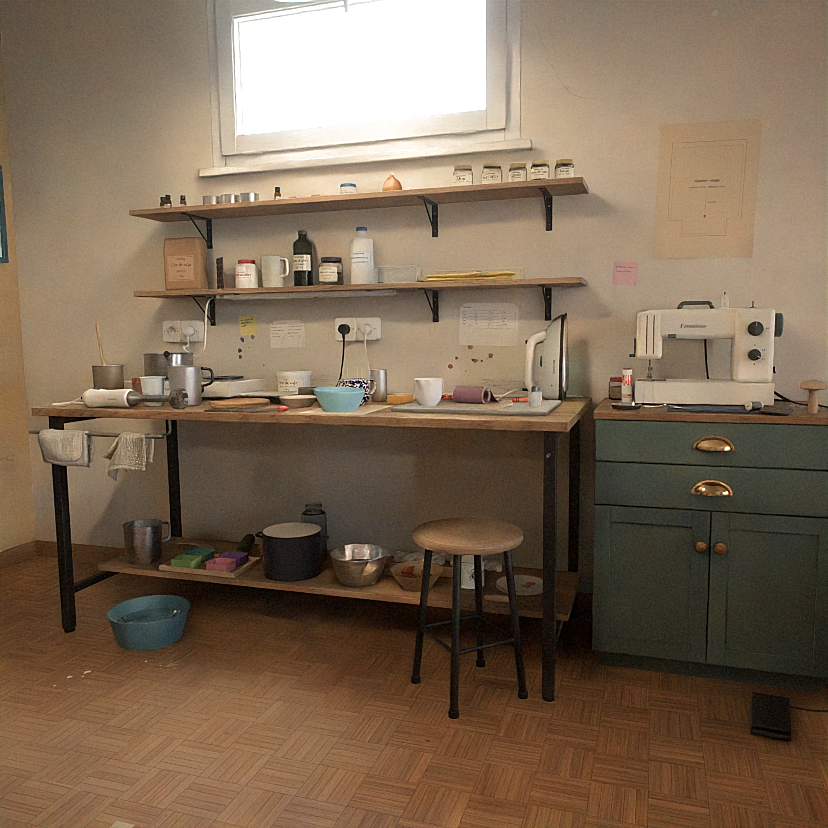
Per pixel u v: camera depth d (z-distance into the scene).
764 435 1.940
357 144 2.680
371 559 2.520
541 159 2.343
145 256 3.010
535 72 2.460
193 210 2.676
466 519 2.120
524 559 2.652
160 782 1.640
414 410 2.080
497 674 2.136
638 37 2.352
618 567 2.103
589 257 2.470
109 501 3.201
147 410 2.237
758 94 2.264
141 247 3.012
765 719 1.806
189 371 2.333
